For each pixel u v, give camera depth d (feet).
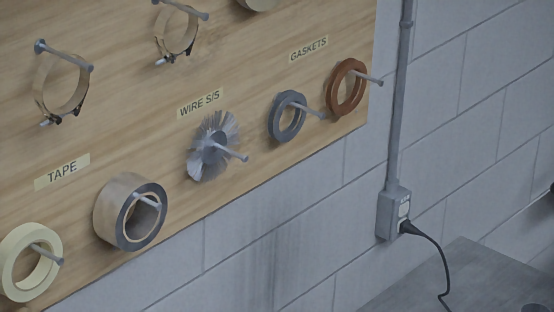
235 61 7.690
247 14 7.613
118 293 7.782
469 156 10.568
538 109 11.220
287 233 8.941
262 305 9.037
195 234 8.147
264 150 8.244
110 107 7.019
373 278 10.101
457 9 9.564
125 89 7.057
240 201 8.383
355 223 9.585
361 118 8.973
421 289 10.183
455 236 10.909
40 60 6.506
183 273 8.202
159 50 6.971
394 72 9.223
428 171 10.138
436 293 10.152
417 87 9.541
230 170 8.049
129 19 6.880
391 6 8.881
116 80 6.977
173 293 8.200
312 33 8.172
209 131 7.578
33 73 6.503
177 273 8.154
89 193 7.145
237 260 8.603
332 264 9.552
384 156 9.546
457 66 9.875
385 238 9.801
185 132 7.580
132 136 7.241
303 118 8.250
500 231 11.548
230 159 8.007
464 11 9.651
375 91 9.125
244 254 8.639
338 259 9.591
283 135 8.152
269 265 8.908
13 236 6.694
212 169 7.739
